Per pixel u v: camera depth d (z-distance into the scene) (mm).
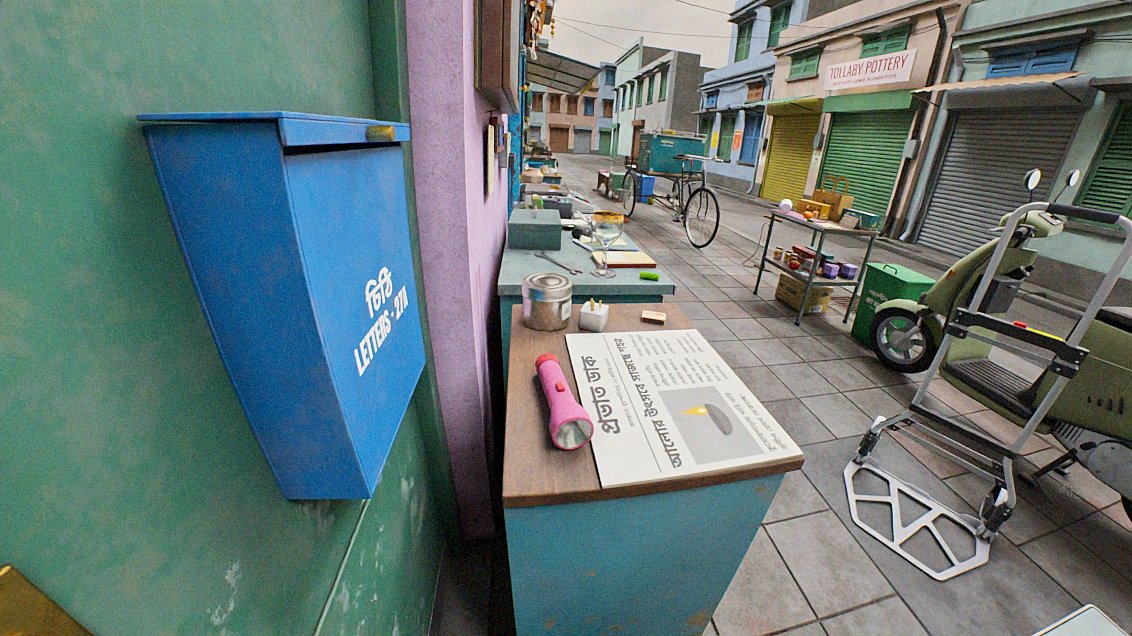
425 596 681
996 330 929
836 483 1256
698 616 609
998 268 1447
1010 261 1429
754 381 1875
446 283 695
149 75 176
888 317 1991
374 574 460
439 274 686
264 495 274
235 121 208
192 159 186
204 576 206
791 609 859
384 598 484
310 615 316
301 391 259
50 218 133
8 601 108
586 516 421
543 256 1092
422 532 700
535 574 459
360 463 298
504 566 949
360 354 311
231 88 239
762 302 2906
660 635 618
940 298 1581
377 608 457
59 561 129
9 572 110
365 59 465
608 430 475
